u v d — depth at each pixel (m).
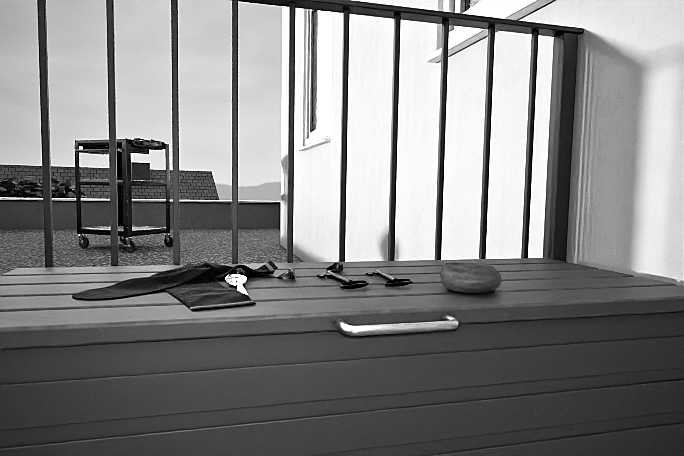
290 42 1.051
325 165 3.704
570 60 1.212
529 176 1.225
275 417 0.640
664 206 1.003
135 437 0.594
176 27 0.992
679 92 0.970
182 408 0.606
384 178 2.522
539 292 0.780
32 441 0.568
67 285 0.768
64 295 0.697
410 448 0.693
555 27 1.188
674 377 0.805
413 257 2.184
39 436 0.570
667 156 0.996
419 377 0.684
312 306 0.658
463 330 0.699
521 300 0.719
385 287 0.798
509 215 1.505
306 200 4.371
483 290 0.745
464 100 1.757
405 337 0.677
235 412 0.626
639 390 0.785
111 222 0.991
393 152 1.130
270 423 0.635
